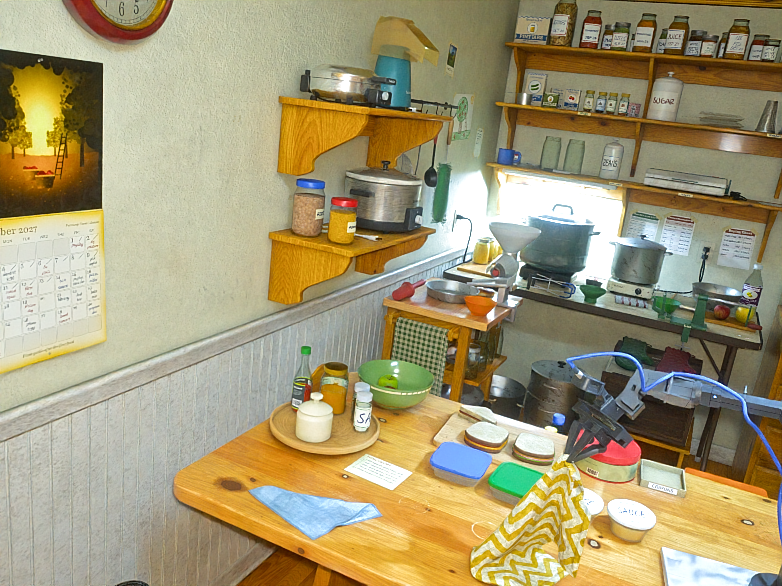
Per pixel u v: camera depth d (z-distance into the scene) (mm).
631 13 3430
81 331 1475
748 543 1584
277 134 1979
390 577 1321
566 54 3559
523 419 3623
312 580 2377
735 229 3409
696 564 1450
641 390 1270
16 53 1220
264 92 1881
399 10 2473
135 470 1746
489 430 1880
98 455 1618
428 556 1395
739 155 3340
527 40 3488
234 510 1471
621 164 3589
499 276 2760
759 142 3275
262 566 2415
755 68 3141
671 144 3464
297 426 1741
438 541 1448
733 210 3381
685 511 1688
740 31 3062
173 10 1526
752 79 3238
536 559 1422
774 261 3361
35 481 1468
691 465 3576
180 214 1692
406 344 2740
